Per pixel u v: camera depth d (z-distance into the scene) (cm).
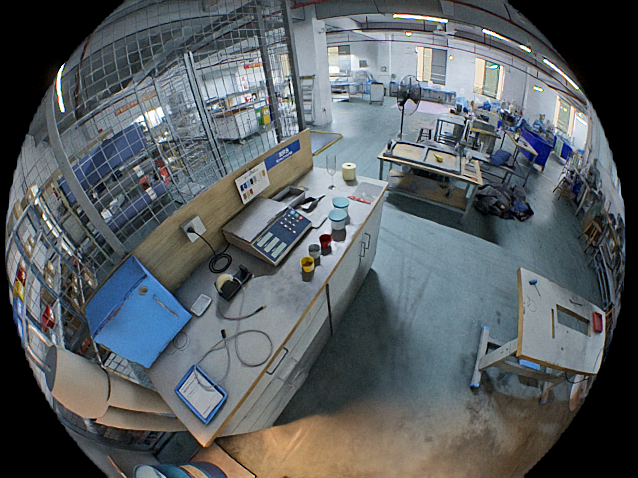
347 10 282.5
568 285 131.8
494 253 184.4
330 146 411.4
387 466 82.2
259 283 84.4
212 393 54.0
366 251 143.0
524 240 189.5
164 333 63.3
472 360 120.4
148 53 260.1
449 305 155.6
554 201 237.7
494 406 90.4
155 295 57.2
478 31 277.6
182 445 92.3
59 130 293.0
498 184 237.1
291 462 90.6
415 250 201.3
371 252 161.7
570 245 166.9
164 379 56.7
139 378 127.3
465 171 189.1
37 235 80.5
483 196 239.4
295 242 95.7
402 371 127.0
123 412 46.4
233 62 870.4
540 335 59.1
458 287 165.6
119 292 49.2
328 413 113.6
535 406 72.3
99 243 230.2
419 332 144.8
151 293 55.9
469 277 170.5
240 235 90.6
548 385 74.1
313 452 95.3
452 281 170.9
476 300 153.5
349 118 575.7
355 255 119.0
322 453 94.4
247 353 64.4
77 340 44.3
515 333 123.4
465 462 67.5
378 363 133.8
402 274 183.8
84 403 26.1
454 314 149.3
